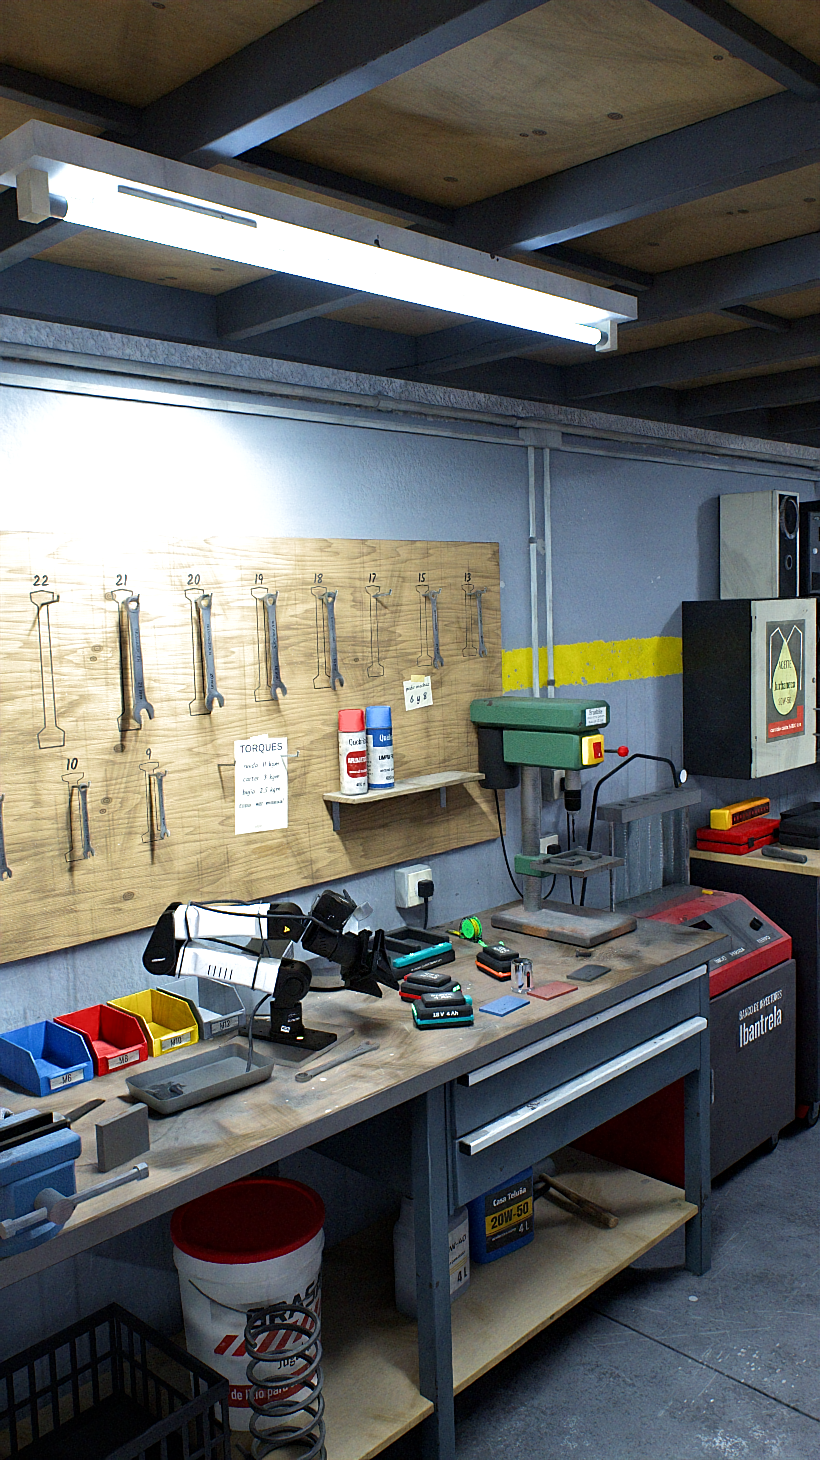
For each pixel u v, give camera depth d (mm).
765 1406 2497
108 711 2326
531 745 2954
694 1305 2861
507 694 3254
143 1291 2484
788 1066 3568
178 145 1468
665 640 3822
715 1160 3270
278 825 2655
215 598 2498
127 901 2380
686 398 3696
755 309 2684
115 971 2394
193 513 2473
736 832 3796
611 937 2890
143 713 2384
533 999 2483
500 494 3187
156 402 2383
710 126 1606
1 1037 2153
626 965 2692
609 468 3547
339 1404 2271
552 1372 2630
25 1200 1511
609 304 2149
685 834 3685
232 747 2551
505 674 3243
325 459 2729
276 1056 2180
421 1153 2220
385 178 1795
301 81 1298
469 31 1166
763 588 3889
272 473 2619
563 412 3369
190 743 2471
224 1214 2304
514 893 3322
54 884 2260
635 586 3681
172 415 2423
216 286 2357
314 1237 2244
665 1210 2950
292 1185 2403
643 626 3725
